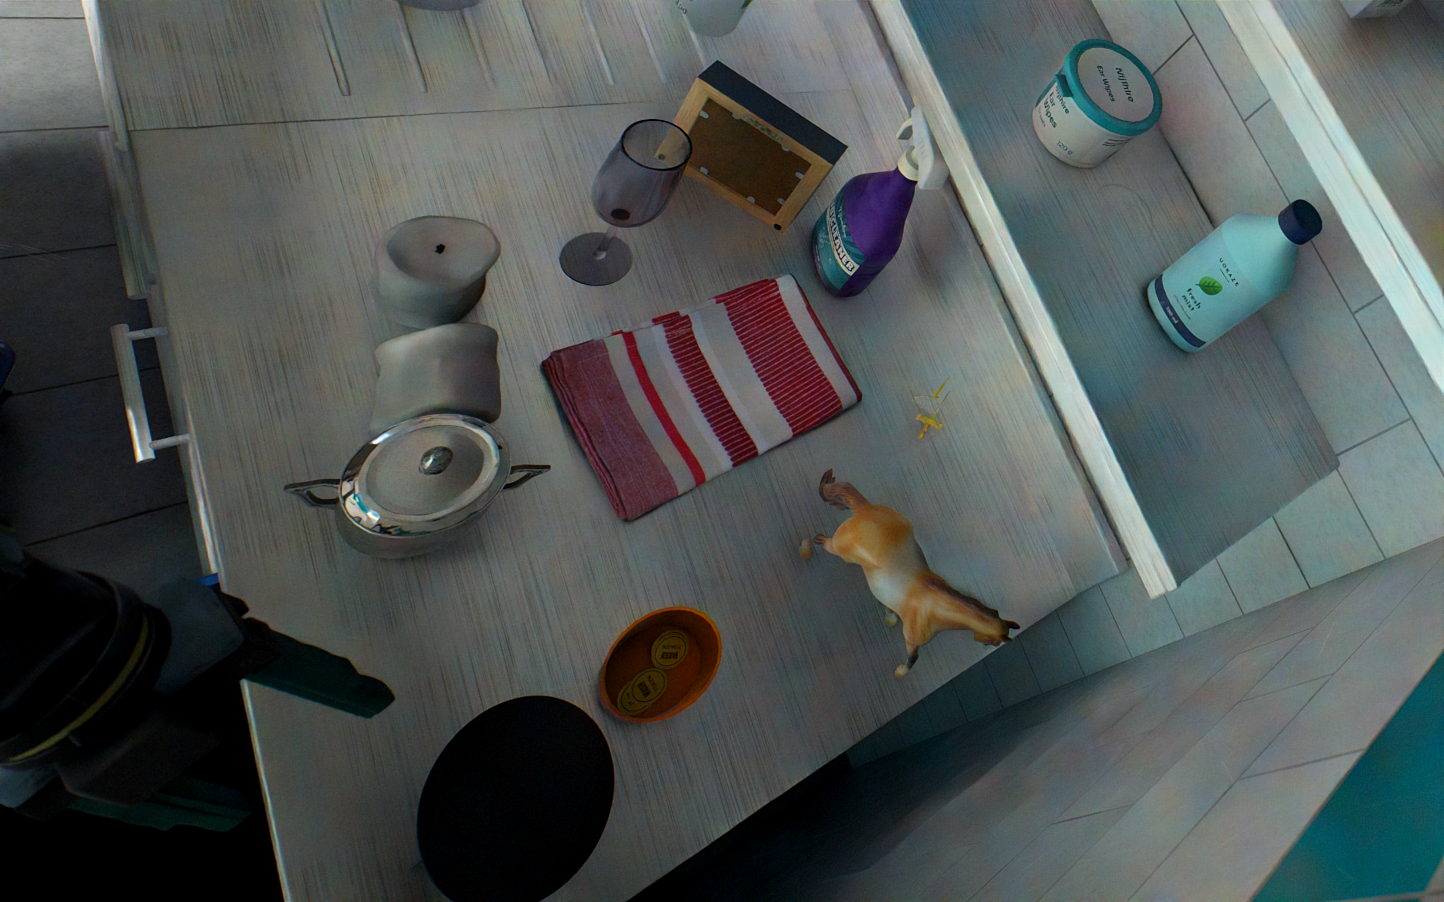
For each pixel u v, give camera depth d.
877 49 1.146
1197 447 0.709
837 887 0.758
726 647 0.787
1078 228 0.750
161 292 0.688
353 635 0.653
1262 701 0.596
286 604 0.641
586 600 0.743
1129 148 0.847
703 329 0.900
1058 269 0.713
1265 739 0.524
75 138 1.333
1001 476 1.042
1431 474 0.759
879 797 1.050
